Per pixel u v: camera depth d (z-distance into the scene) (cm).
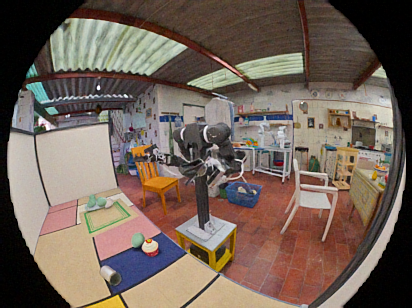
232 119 203.7
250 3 71.6
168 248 47.9
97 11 43.1
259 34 129.6
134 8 63.7
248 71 257.5
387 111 114.8
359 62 93.9
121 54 145.5
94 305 14.3
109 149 106.5
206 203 88.6
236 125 444.8
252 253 111.2
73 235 42.1
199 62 215.6
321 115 267.7
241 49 172.8
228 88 388.9
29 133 37.0
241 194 215.6
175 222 172.7
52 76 92.4
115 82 232.4
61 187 70.6
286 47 143.0
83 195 87.6
